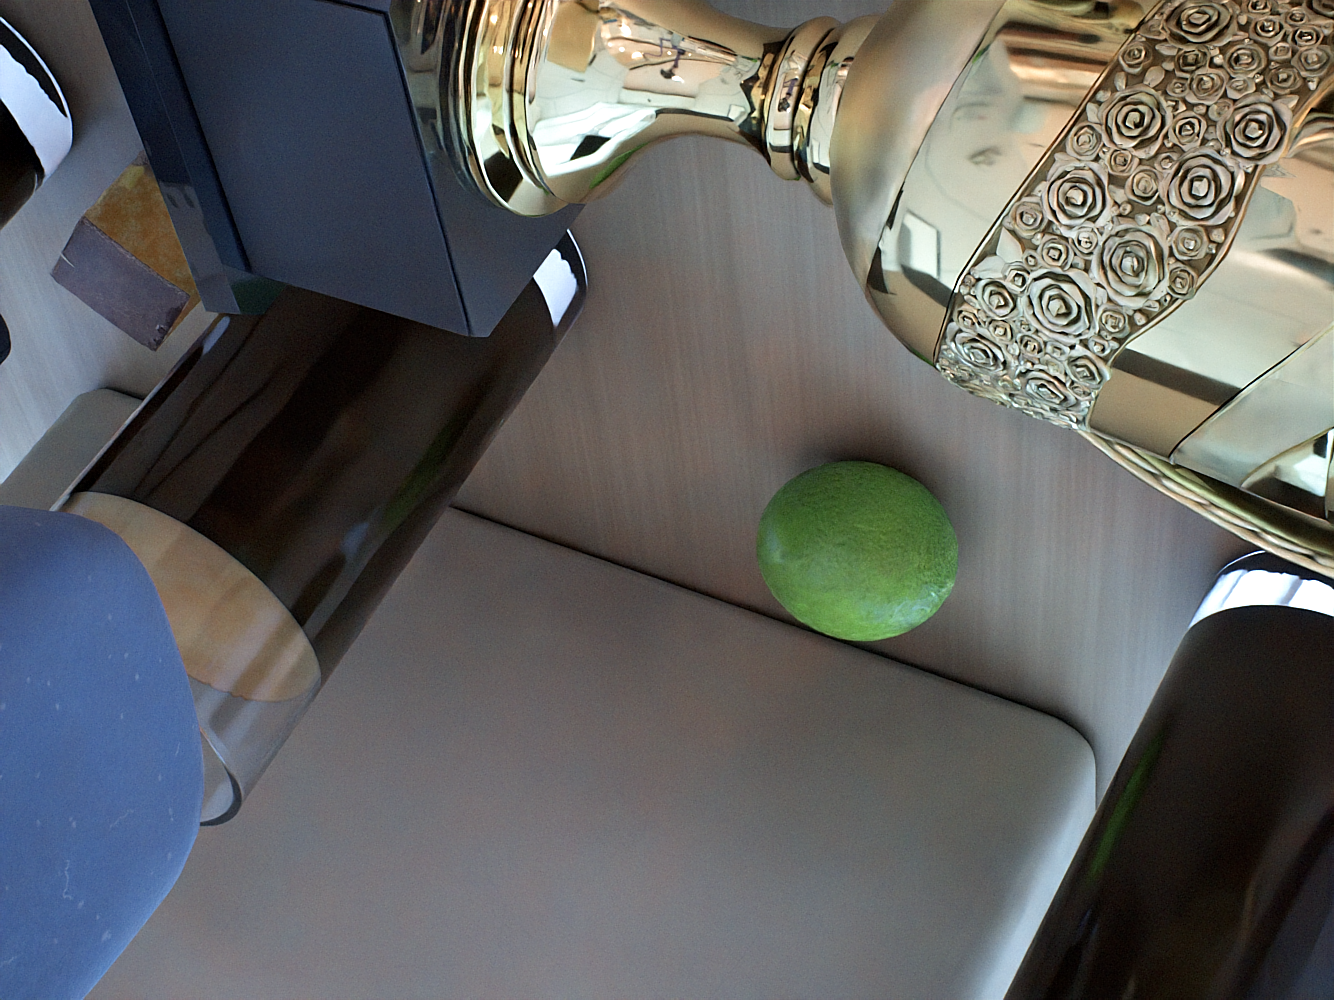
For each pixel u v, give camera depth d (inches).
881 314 14.89
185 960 21.99
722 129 15.76
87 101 23.21
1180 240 13.23
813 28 15.40
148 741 5.78
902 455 21.09
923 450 20.90
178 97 16.08
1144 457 16.48
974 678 23.00
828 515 20.48
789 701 23.05
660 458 22.89
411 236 16.12
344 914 22.11
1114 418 14.20
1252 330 13.17
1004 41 13.85
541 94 15.52
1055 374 14.10
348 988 21.61
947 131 13.89
